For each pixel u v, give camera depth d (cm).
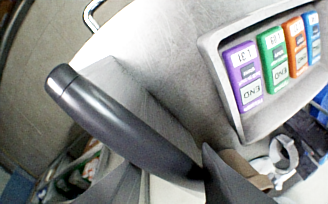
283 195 29.7
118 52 12.0
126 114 5.9
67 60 85.0
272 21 10.5
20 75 80.1
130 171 6.9
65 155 115.5
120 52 12.0
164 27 11.2
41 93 94.9
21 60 73.2
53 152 138.8
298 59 11.6
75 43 79.4
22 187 140.6
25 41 65.7
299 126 16.5
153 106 12.7
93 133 5.2
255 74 12.6
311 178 25.4
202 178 8.8
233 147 21.9
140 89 12.7
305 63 12.0
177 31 11.5
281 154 28.3
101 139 5.4
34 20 59.2
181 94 15.3
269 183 12.8
